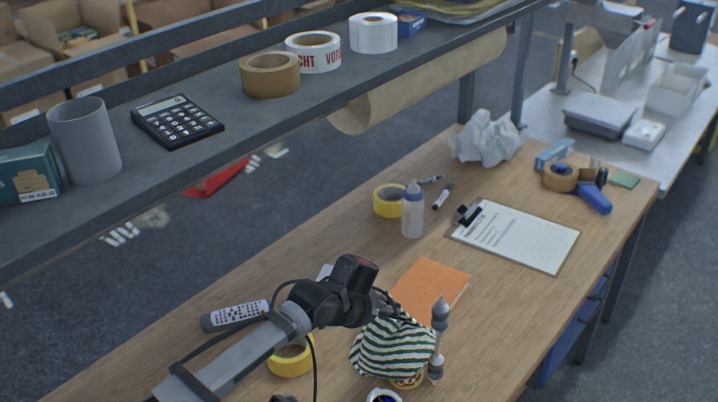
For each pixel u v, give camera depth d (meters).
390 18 1.141
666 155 2.102
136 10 3.463
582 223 1.564
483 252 1.473
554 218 1.586
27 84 0.843
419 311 1.263
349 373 1.166
